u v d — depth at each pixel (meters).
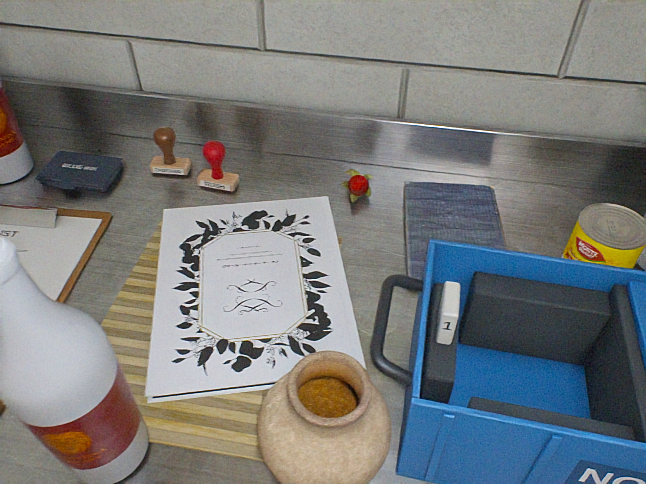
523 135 0.802
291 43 0.783
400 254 0.743
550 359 0.612
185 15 0.782
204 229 0.747
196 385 0.581
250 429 0.564
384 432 0.468
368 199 0.822
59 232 0.758
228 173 0.832
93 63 0.861
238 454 0.545
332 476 0.442
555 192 0.838
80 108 0.905
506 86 0.772
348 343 0.620
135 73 0.860
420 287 0.565
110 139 0.921
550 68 0.745
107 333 0.645
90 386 0.418
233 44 0.799
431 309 0.541
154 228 0.773
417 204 0.793
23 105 0.922
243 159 0.887
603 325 0.560
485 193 0.812
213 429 0.563
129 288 0.693
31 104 0.917
